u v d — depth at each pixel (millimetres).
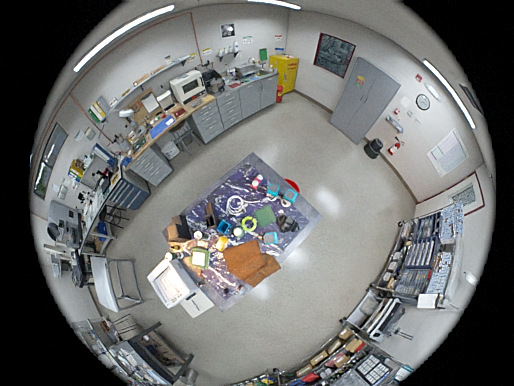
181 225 925
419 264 826
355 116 2105
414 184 1923
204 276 900
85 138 653
